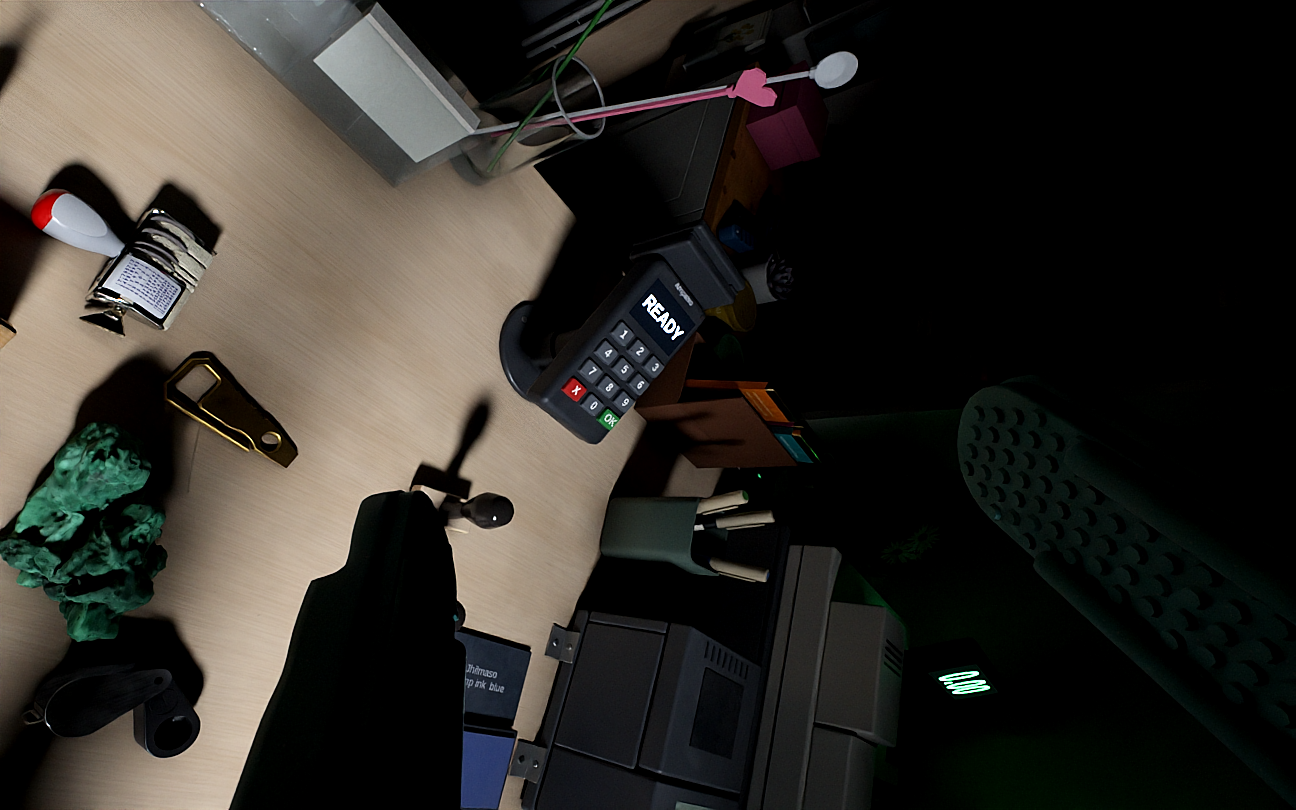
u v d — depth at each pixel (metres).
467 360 0.530
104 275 0.327
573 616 0.614
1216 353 0.769
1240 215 0.793
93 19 0.346
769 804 0.610
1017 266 1.056
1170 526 0.074
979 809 0.809
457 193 0.530
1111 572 0.089
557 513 0.604
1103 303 0.949
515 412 0.568
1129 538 0.084
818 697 0.635
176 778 0.359
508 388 0.563
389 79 0.401
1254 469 0.075
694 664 0.532
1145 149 1.075
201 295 0.380
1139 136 1.093
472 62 1.898
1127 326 0.934
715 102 1.325
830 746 0.607
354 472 0.449
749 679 0.604
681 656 0.525
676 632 0.539
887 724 0.625
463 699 0.104
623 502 0.646
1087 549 0.092
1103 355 0.917
